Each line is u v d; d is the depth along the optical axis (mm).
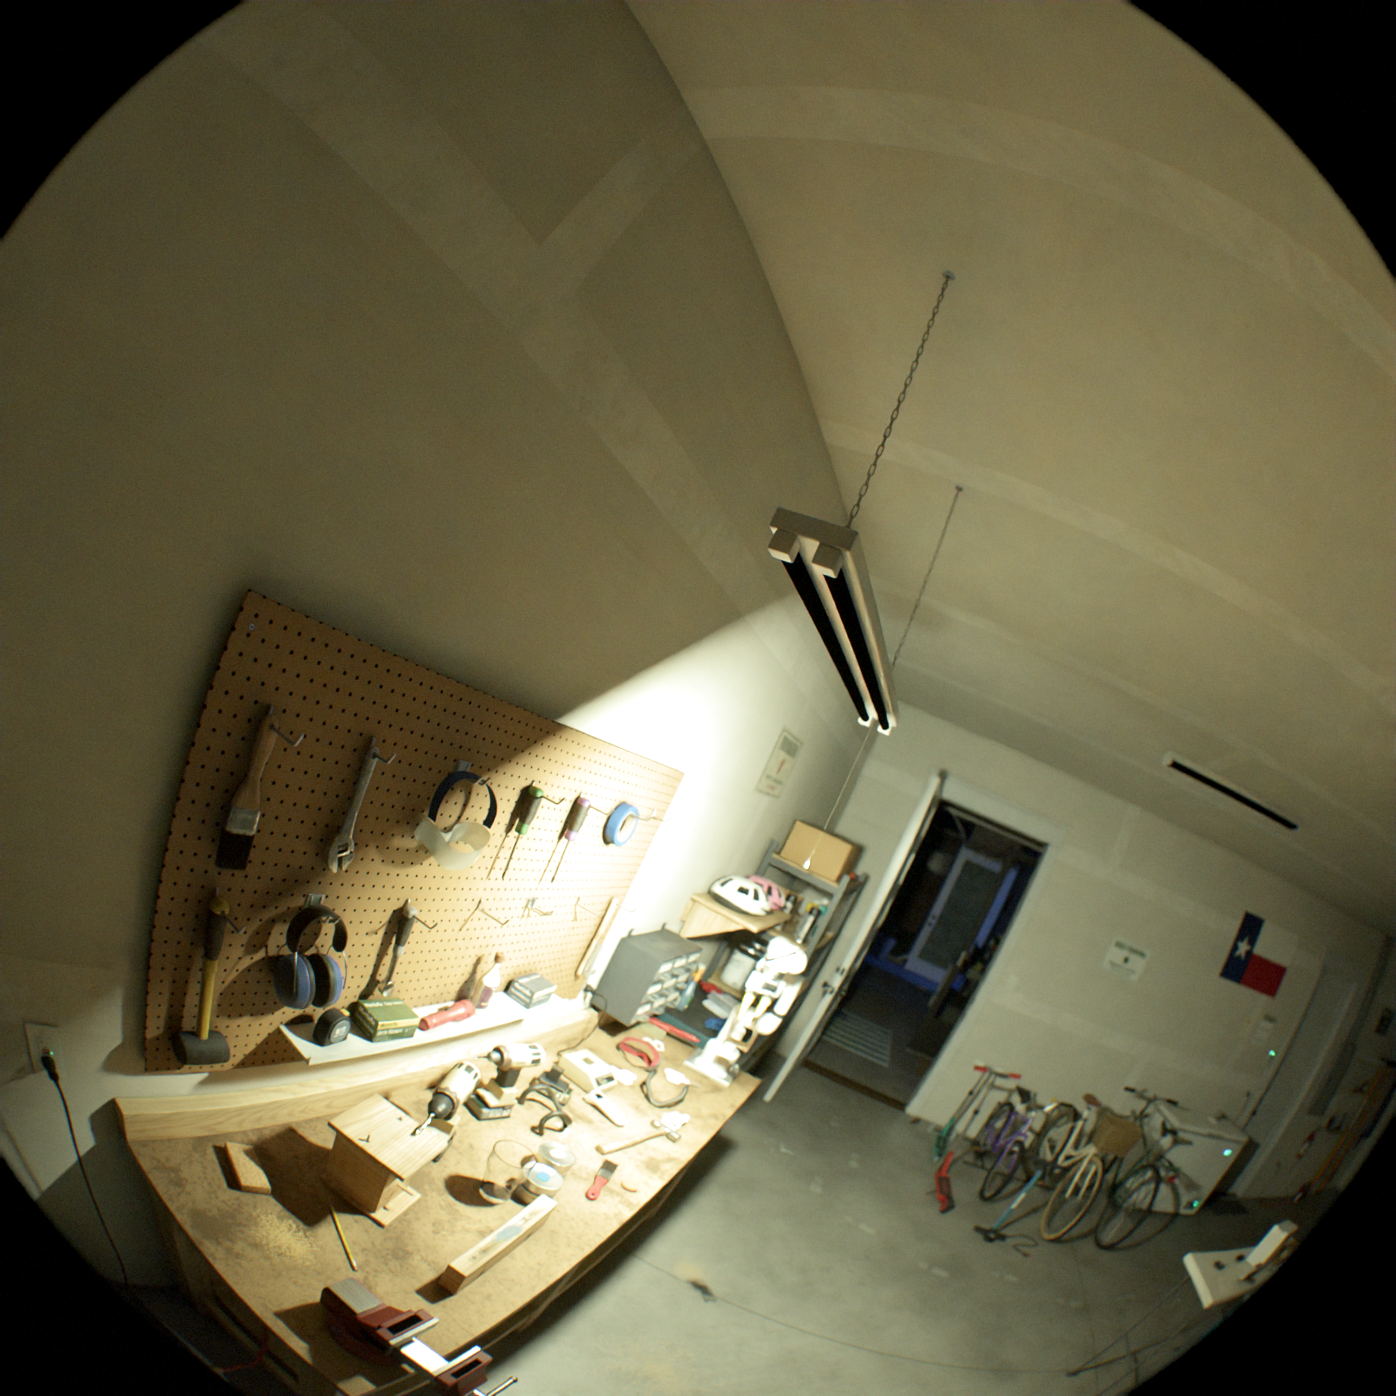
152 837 625
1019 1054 4241
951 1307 1769
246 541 647
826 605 1152
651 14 606
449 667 1053
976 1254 2314
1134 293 804
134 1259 409
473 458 920
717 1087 2088
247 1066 819
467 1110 1336
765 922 2683
